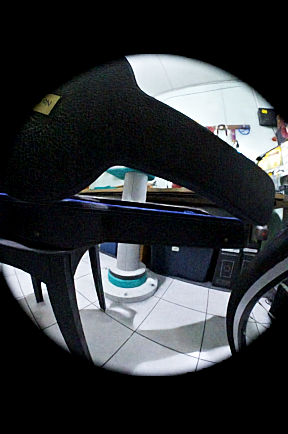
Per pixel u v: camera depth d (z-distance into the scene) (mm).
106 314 516
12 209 182
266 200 289
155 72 1298
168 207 363
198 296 744
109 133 149
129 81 140
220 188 224
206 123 1289
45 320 359
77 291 643
